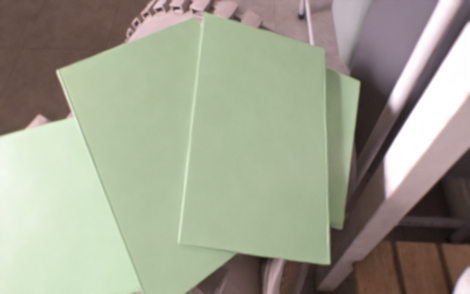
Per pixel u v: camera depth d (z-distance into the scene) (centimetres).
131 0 133.1
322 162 37.4
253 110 36.8
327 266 69.3
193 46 38.0
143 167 32.5
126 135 33.0
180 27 38.2
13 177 34.6
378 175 44.5
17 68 116.4
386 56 53.0
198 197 32.3
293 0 131.0
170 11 50.8
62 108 107.4
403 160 37.6
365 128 61.8
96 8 131.2
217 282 35.6
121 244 32.8
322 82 40.7
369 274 59.7
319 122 38.8
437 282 58.9
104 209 33.6
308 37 120.8
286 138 37.0
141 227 30.9
